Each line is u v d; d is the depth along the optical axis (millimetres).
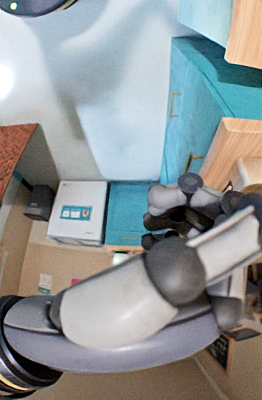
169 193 79
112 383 763
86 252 2150
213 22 301
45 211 2300
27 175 2231
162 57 871
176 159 859
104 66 950
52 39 774
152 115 1277
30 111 1266
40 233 2361
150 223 103
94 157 1790
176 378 795
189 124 577
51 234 1779
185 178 82
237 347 590
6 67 895
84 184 2132
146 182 2130
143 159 1771
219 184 406
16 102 1175
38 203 2242
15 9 430
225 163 328
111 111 1269
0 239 1726
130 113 1276
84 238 1724
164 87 1055
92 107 1241
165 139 1277
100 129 1441
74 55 879
